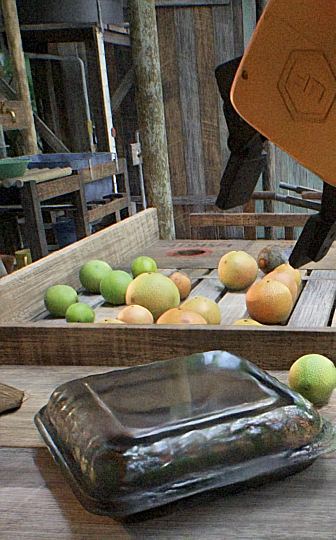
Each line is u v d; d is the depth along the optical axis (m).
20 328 0.825
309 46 0.362
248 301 1.031
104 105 4.231
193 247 1.610
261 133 0.405
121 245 1.455
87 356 0.835
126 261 1.481
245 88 0.394
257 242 1.658
